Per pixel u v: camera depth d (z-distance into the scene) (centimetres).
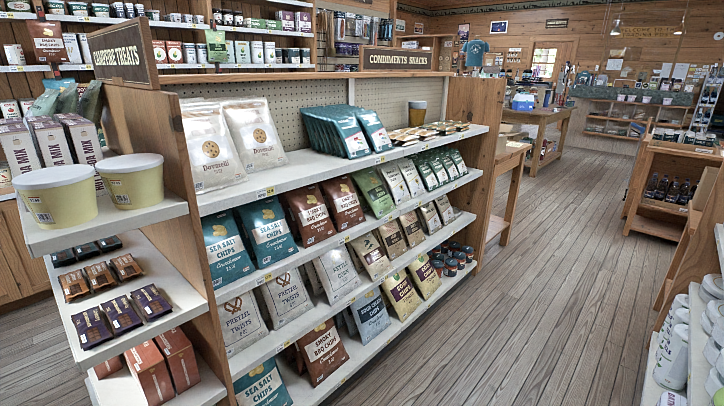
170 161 77.1
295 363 151.7
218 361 96.0
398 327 173.8
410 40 678.6
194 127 91.0
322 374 141.7
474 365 167.2
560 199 381.7
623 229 311.3
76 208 62.9
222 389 97.8
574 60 769.5
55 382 152.2
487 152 208.5
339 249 144.4
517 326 192.8
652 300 214.2
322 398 137.1
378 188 146.8
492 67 488.9
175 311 82.5
